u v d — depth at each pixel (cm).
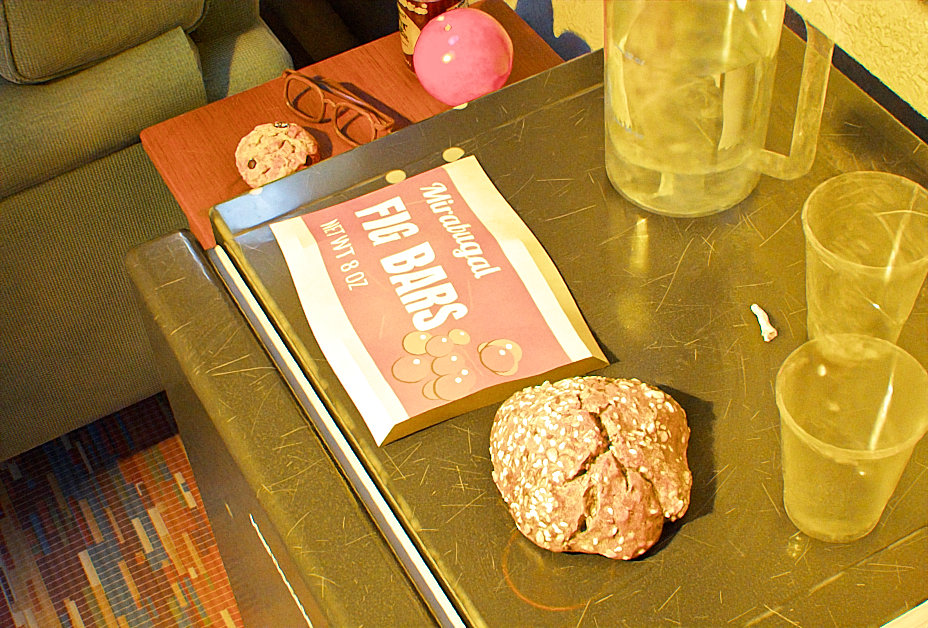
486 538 81.8
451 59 135.6
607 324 91.6
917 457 83.7
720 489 83.1
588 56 108.7
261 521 88.7
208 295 95.7
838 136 101.5
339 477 85.8
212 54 155.8
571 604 78.8
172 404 108.5
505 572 80.3
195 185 140.4
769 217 96.8
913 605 77.6
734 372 88.5
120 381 173.7
